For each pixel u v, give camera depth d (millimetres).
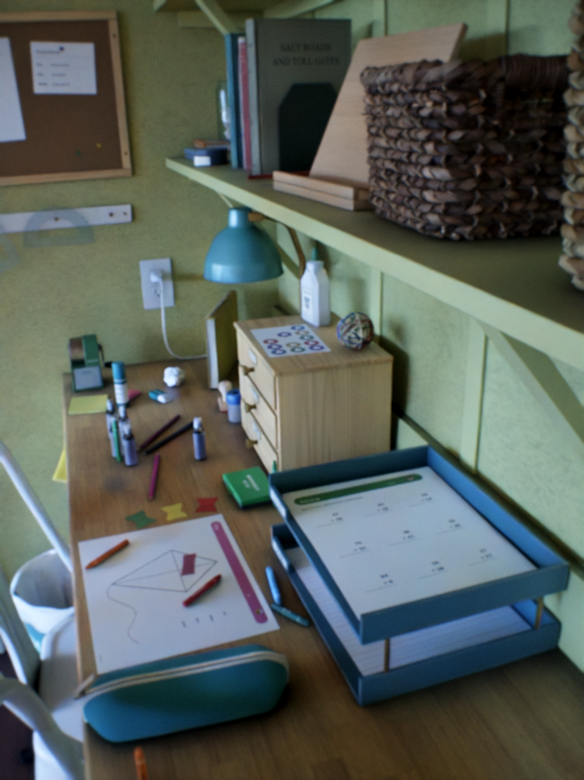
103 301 1685
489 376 918
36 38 1444
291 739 708
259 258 1332
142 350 1755
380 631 714
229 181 1080
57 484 1811
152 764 684
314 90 1091
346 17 1181
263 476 1180
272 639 844
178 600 915
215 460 1273
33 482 1790
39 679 1213
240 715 725
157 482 1204
